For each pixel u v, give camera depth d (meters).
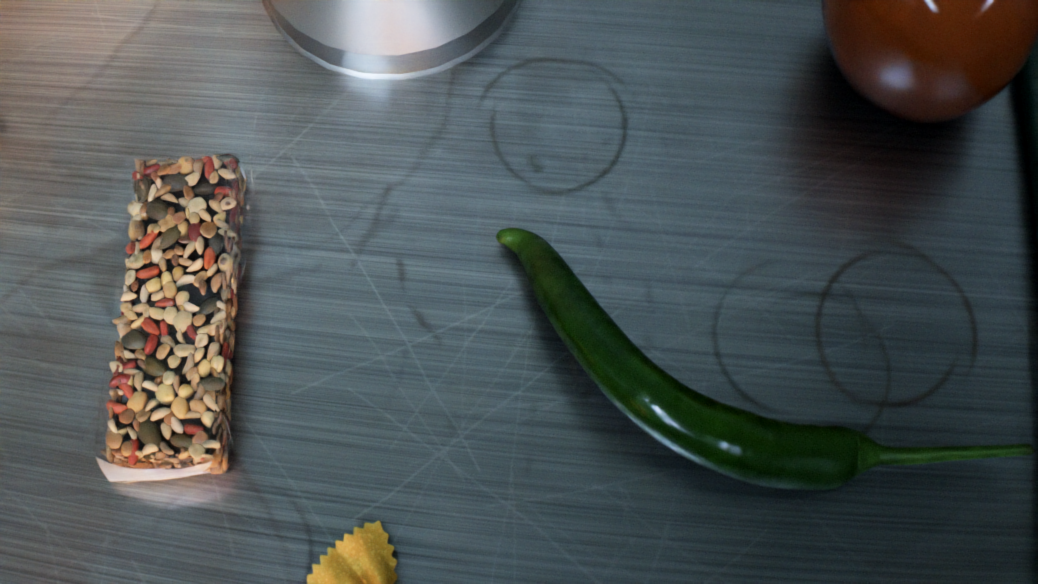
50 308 0.422
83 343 0.413
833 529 0.324
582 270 0.383
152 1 0.474
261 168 0.428
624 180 0.393
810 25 0.402
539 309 0.380
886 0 0.329
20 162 0.453
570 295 0.356
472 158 0.411
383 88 0.432
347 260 0.404
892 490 0.323
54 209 0.440
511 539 0.349
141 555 0.373
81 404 0.402
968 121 0.370
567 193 0.396
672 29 0.415
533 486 0.354
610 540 0.341
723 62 0.404
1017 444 0.304
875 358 0.343
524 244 0.380
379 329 0.390
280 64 0.447
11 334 0.420
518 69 0.422
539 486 0.354
